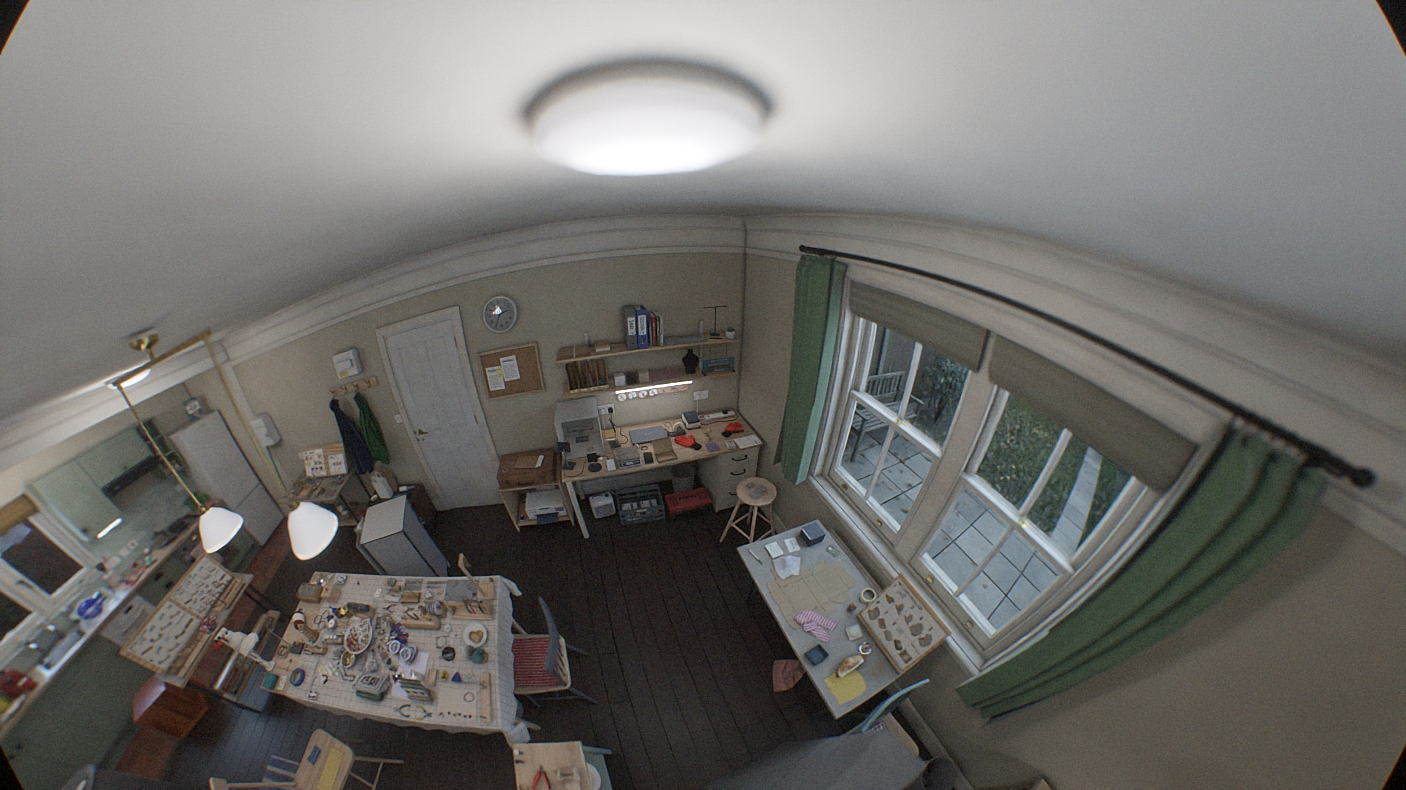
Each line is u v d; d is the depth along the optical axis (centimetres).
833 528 204.7
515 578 219.6
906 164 41.3
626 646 181.9
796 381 197.4
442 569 190.0
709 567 251.6
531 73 17.0
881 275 136.0
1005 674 53.8
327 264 60.7
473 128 24.6
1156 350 25.8
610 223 219.2
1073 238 34.4
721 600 222.2
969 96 13.9
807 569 166.8
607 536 276.7
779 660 171.4
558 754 69.6
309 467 165.7
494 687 88.2
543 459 263.9
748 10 11.3
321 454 174.6
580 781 60.2
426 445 238.1
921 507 137.9
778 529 281.4
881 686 94.4
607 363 273.9
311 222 24.0
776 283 233.4
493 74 15.0
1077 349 51.8
